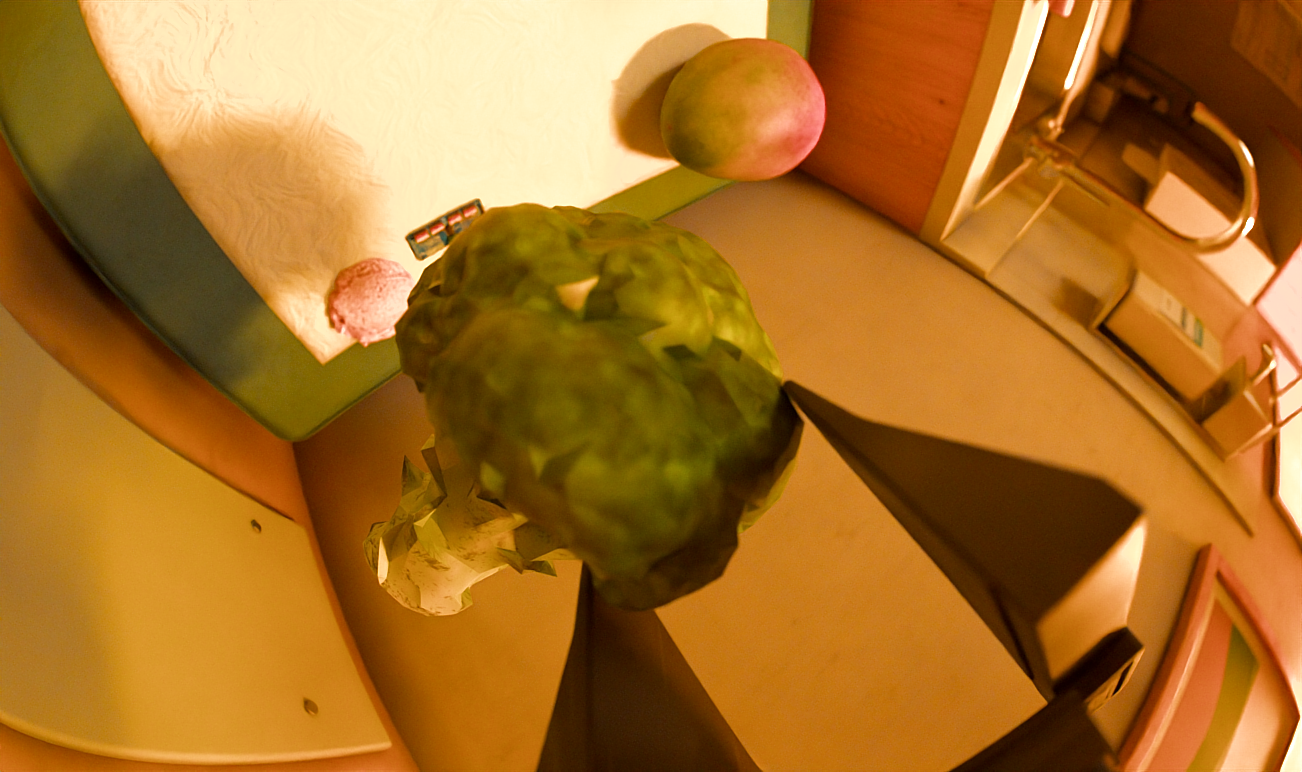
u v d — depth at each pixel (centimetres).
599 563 7.9
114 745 5.8
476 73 25.1
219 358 24.6
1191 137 86.0
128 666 9.0
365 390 36.1
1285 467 24.8
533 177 33.7
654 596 9.1
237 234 21.1
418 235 30.0
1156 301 32.8
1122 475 31.5
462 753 25.1
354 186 24.9
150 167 14.7
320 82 19.2
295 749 15.1
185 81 13.5
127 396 18.3
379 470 38.5
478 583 32.4
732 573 31.8
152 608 12.3
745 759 9.7
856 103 46.7
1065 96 53.5
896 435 7.4
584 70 29.7
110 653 8.5
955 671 25.6
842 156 53.5
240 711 13.6
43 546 7.4
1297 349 33.2
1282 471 24.7
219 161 17.8
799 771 23.4
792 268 49.2
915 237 51.6
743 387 9.9
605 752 7.1
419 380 10.9
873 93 44.0
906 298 45.7
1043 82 53.7
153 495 16.4
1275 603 17.9
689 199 46.9
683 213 56.2
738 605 30.5
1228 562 23.3
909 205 49.8
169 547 15.8
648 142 38.3
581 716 7.7
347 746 18.8
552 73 28.4
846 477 35.2
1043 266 46.9
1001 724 22.6
